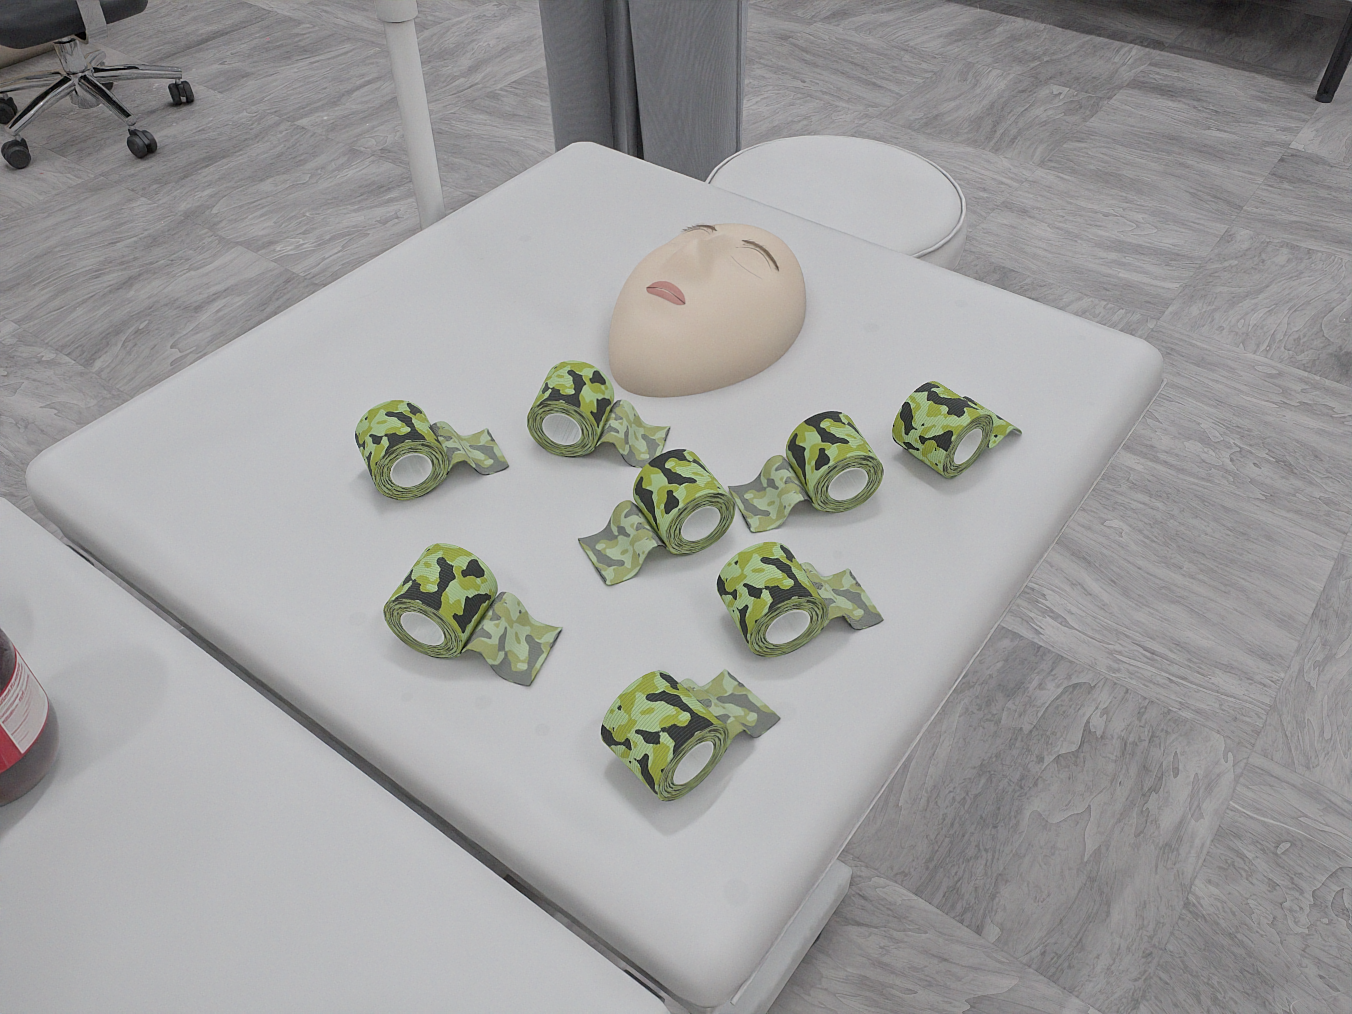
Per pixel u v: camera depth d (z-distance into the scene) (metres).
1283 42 2.930
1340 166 2.449
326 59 2.888
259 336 0.968
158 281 2.149
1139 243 2.227
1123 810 1.325
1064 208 2.327
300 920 0.591
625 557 0.773
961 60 2.861
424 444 0.792
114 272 2.173
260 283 2.142
